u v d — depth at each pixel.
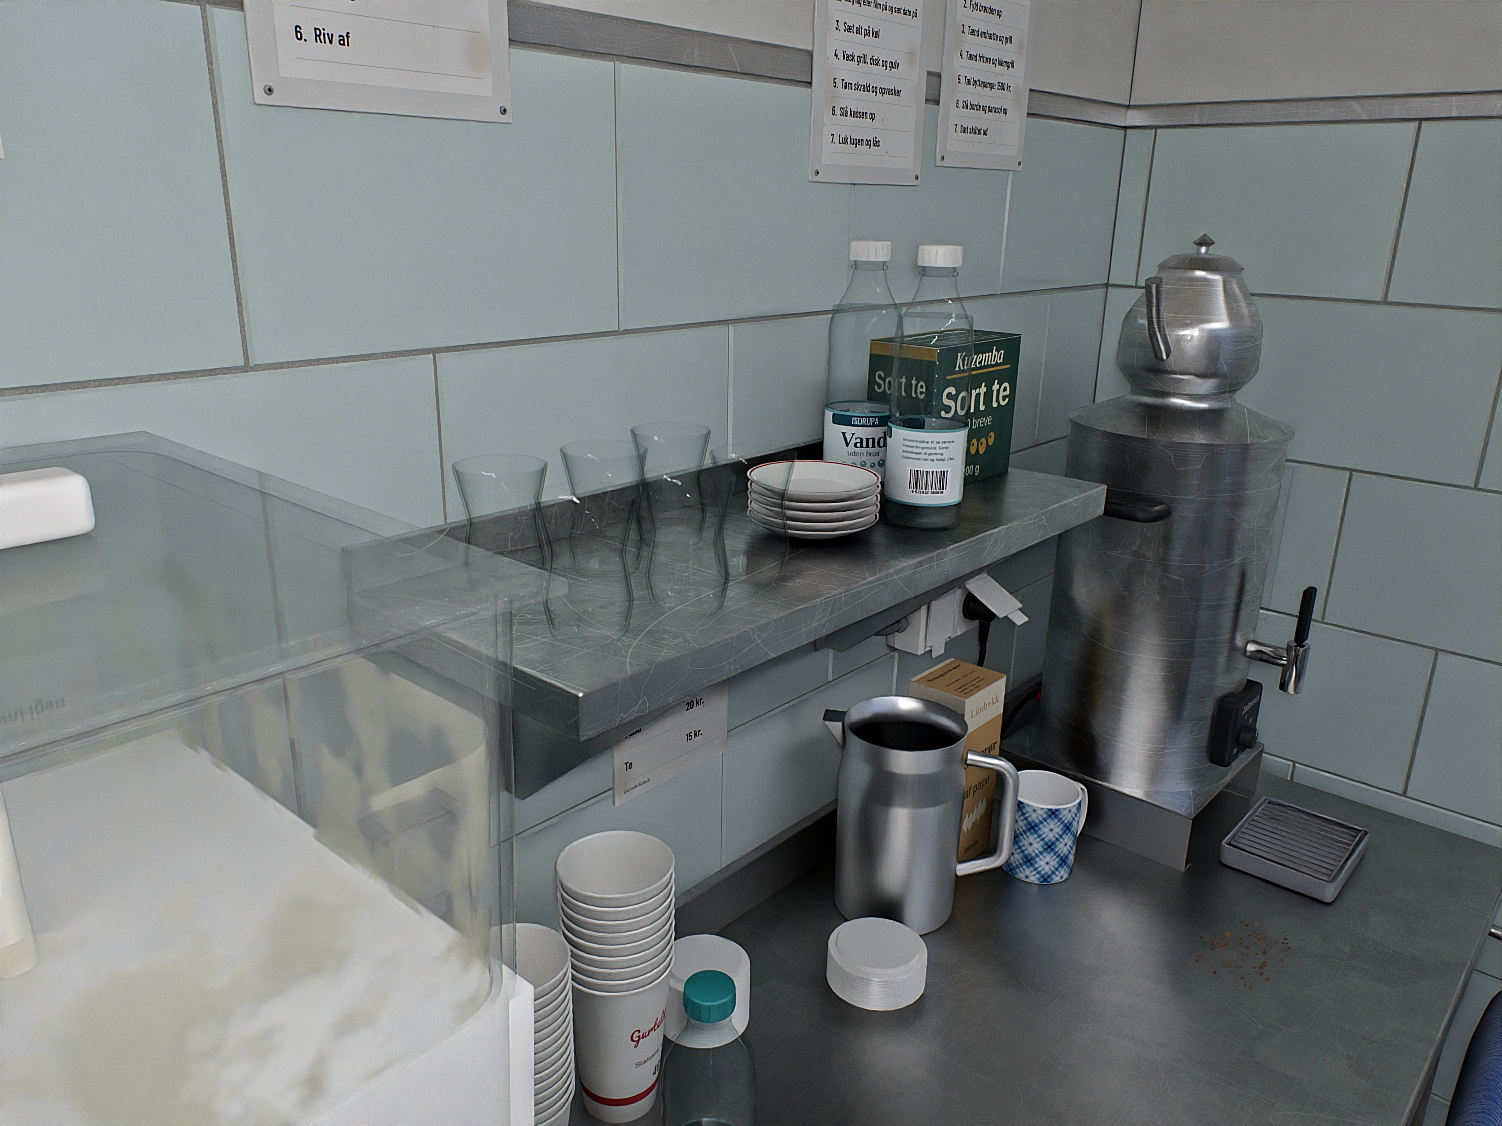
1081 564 1.262
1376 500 1.361
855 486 0.887
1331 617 1.425
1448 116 1.229
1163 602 1.209
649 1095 0.901
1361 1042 0.999
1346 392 1.356
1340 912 1.182
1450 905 1.198
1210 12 1.362
